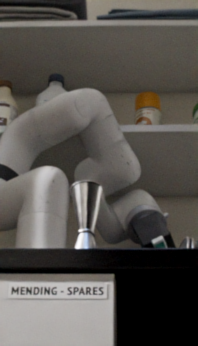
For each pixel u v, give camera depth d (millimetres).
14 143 1513
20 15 1874
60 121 1479
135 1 2218
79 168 1575
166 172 1758
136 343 1206
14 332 984
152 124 1833
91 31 1849
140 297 1087
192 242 1167
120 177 1560
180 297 1086
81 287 1019
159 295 1082
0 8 1882
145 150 1697
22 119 1526
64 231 1307
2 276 1031
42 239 1269
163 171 1755
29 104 2005
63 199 1333
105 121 1558
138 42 1875
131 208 1550
